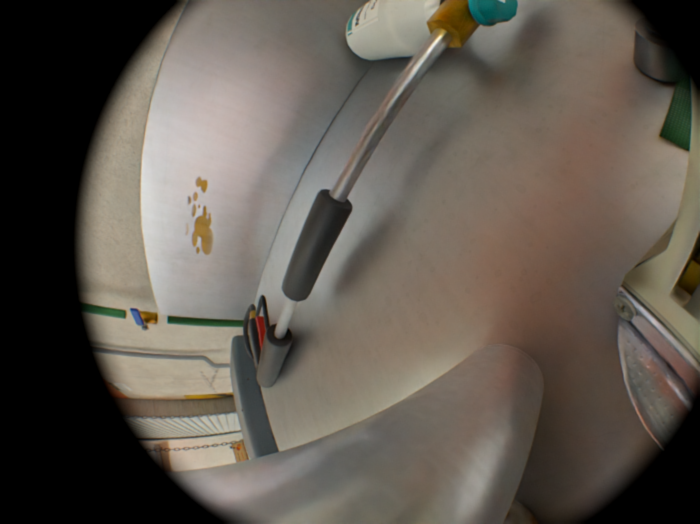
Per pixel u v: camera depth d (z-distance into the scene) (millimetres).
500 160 93
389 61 192
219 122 172
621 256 52
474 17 73
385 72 191
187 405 621
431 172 121
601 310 54
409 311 114
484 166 98
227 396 852
